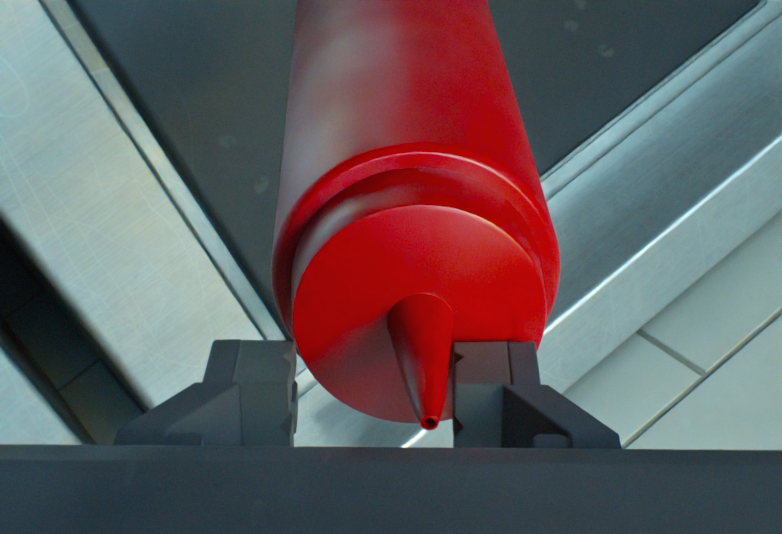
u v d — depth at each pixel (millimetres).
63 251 568
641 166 683
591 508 194
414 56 297
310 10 359
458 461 204
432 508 194
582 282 642
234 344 252
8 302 900
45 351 846
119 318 595
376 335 256
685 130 689
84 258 575
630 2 656
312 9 358
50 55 533
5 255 943
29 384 572
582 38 649
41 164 548
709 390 627
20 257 850
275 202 598
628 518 192
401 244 248
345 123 273
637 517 192
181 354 618
